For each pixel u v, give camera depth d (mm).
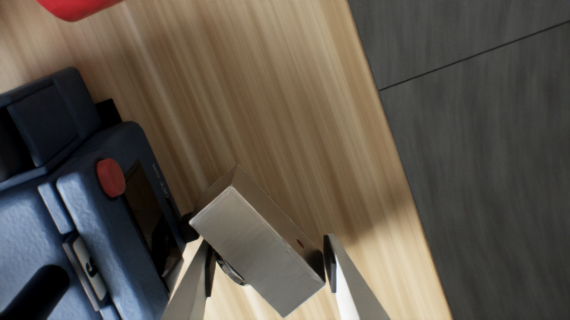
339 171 273
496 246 1255
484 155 1202
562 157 1201
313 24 255
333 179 274
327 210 278
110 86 264
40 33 258
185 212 279
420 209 1236
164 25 256
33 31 258
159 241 226
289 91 263
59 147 215
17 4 255
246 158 272
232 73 261
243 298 291
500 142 1195
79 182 188
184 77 262
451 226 1245
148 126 268
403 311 291
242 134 269
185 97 265
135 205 215
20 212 190
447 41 1143
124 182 204
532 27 1133
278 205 277
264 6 253
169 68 261
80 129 235
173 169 274
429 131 1191
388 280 287
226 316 294
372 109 265
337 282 244
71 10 205
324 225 280
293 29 256
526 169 1209
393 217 278
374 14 1131
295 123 267
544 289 1280
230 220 240
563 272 1269
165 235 234
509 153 1200
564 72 1155
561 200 1225
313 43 257
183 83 263
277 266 245
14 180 202
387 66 1157
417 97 1173
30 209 190
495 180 1216
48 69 262
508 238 1250
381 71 1160
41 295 179
